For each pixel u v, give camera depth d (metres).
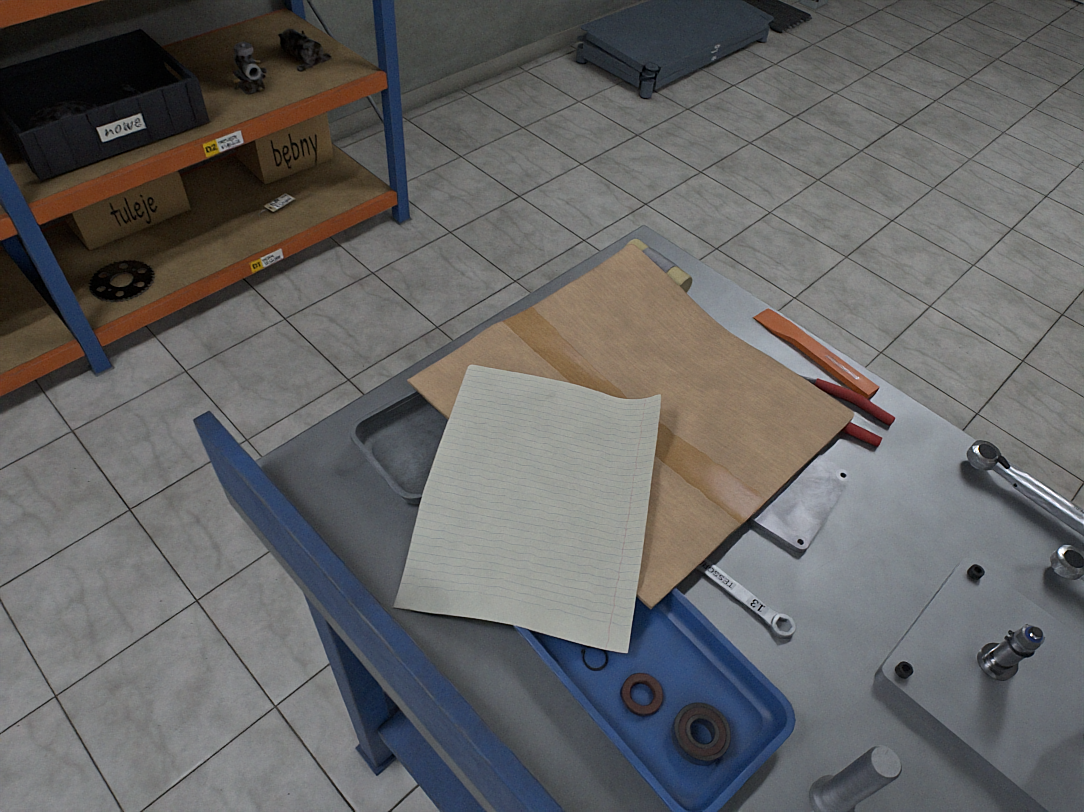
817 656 0.701
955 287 2.451
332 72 2.076
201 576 1.676
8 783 1.396
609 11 3.366
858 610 0.732
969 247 2.588
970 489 0.830
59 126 1.653
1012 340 2.312
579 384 0.857
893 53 3.461
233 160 2.438
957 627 0.710
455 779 1.266
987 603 0.727
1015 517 0.811
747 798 0.621
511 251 2.425
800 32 3.533
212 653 1.572
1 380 1.831
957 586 0.737
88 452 1.861
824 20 3.631
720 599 0.731
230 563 1.700
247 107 1.943
